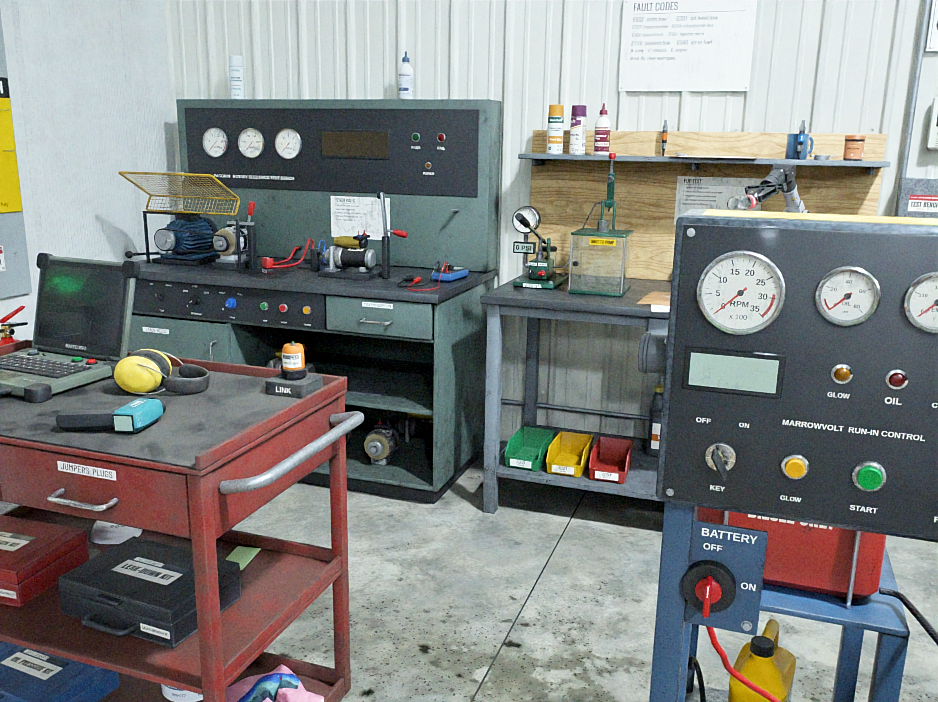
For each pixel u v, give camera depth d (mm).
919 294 966
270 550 2047
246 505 1562
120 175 3968
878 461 1024
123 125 3955
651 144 3502
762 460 1071
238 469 1526
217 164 4057
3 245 3374
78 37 3653
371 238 3877
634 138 3519
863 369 1006
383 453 3602
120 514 1497
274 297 3458
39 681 1931
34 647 1657
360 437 3972
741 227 1016
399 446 3864
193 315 3614
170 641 1645
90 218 3818
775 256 1011
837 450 1037
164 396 1793
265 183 3993
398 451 3802
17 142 3410
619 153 3553
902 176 3222
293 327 3469
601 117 3407
